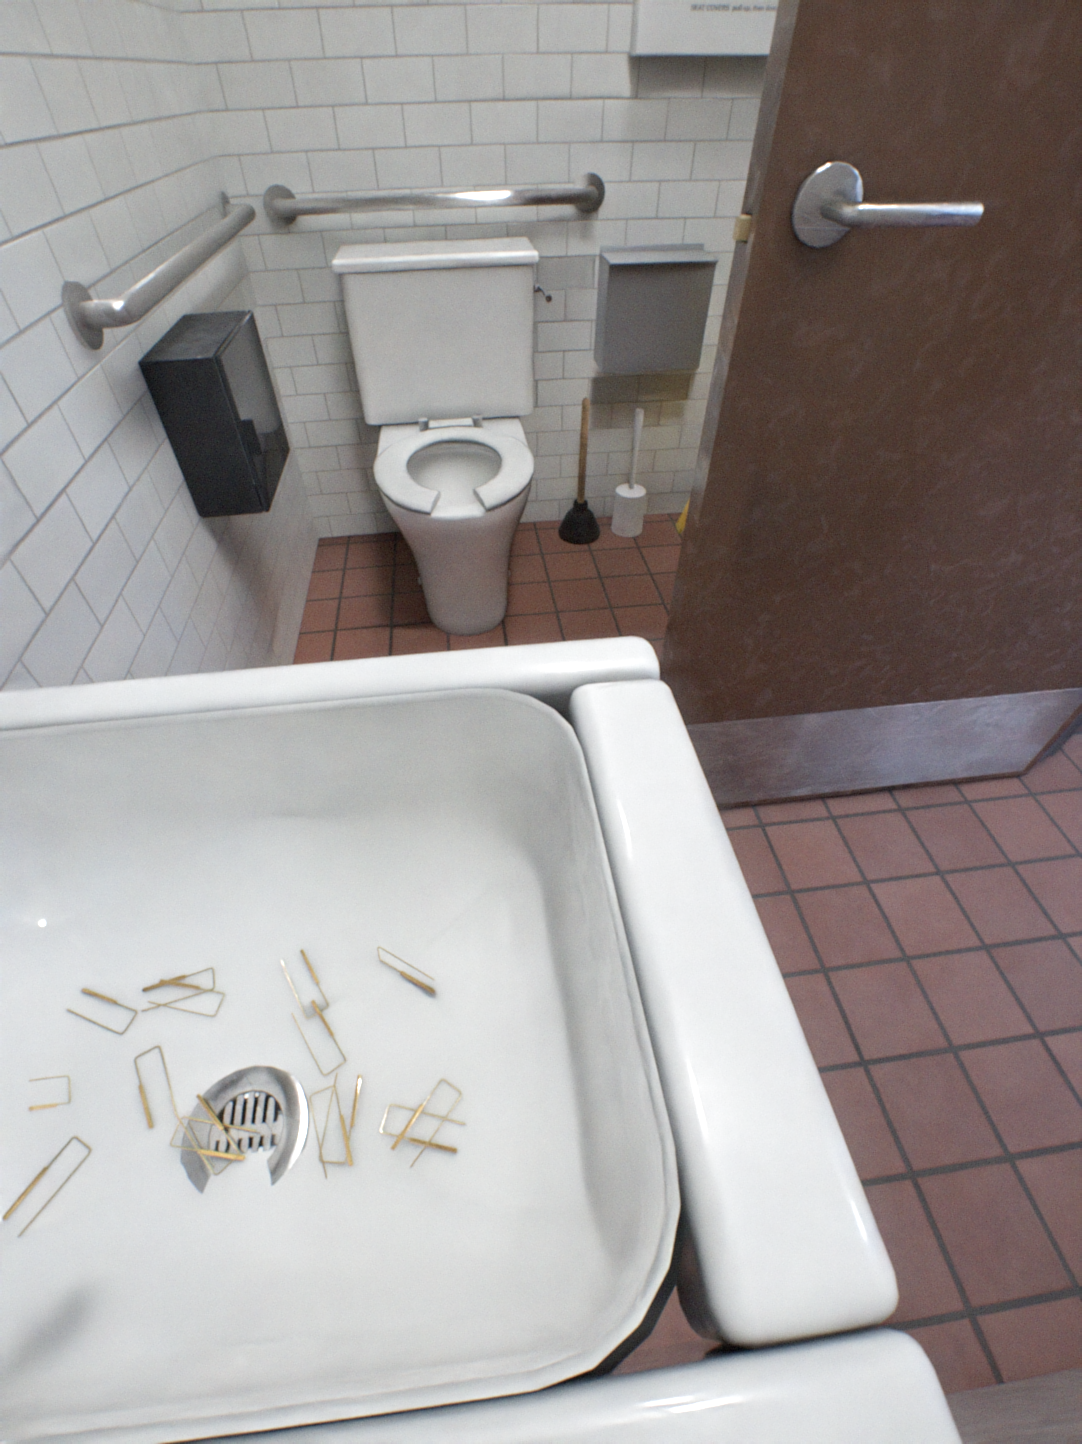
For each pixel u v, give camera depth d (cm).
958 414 74.7
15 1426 20.4
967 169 57.1
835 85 51.9
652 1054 23.2
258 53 126.4
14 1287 28.0
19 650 64.4
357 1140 32.5
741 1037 23.3
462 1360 23.3
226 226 119.4
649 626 174.4
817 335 66.6
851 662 104.1
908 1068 97.9
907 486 81.2
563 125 140.5
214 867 42.2
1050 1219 84.2
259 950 39.5
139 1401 22.6
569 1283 26.9
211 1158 32.0
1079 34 50.9
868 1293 18.3
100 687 36.9
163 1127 32.9
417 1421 16.8
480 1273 27.9
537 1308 26.1
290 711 35.9
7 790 37.6
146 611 91.6
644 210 153.9
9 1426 20.6
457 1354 23.7
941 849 125.0
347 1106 33.6
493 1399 17.3
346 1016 36.8
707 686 104.3
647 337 164.7
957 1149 90.2
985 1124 92.3
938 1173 88.3
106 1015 36.8
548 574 192.0
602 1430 16.4
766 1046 23.1
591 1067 31.9
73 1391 23.5
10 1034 35.7
